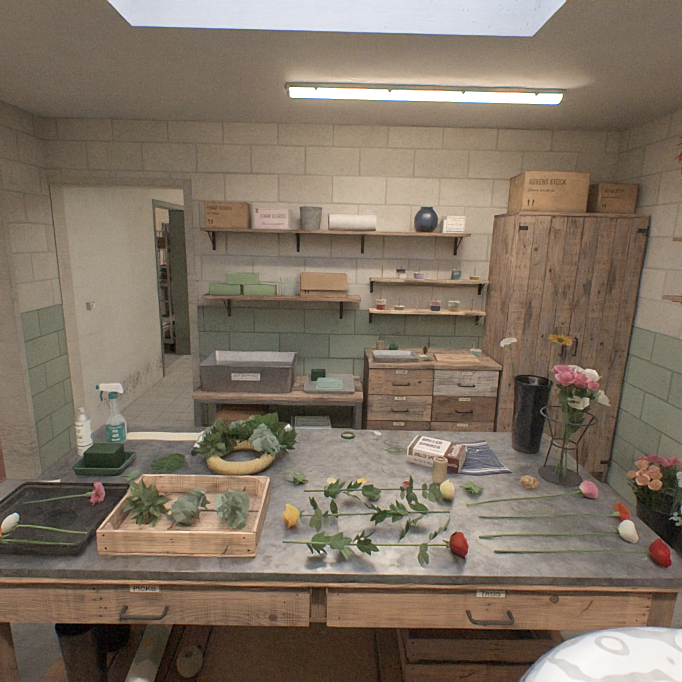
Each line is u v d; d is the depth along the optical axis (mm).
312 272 3456
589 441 3285
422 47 1939
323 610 1248
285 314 3573
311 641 1718
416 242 3455
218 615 1211
